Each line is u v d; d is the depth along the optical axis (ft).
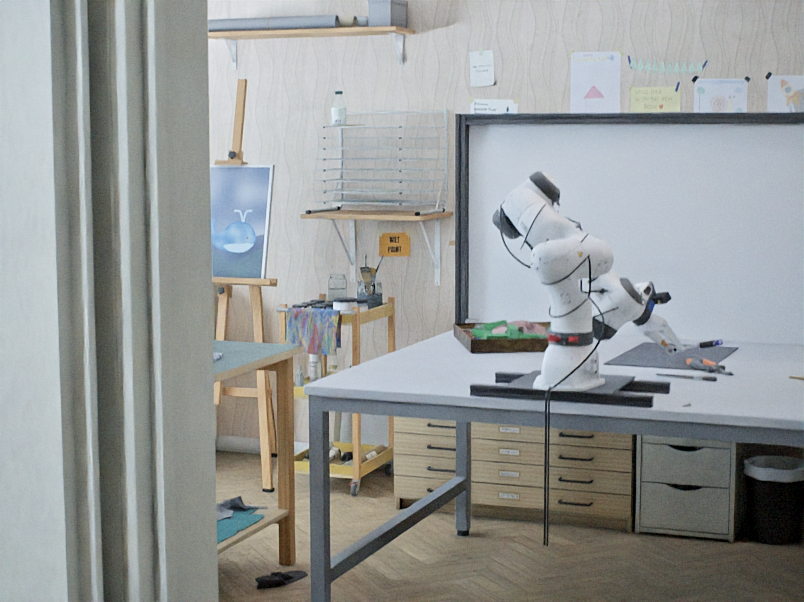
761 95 18.610
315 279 21.191
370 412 13.116
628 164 16.251
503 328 15.860
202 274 4.300
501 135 16.778
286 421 15.928
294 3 20.837
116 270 3.931
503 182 16.830
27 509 3.837
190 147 4.202
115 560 4.036
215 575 4.449
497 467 17.896
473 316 17.150
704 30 18.782
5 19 3.692
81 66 3.757
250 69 21.204
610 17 19.209
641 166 16.198
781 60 18.470
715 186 15.910
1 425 3.824
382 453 20.000
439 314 20.549
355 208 20.840
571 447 17.523
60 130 3.749
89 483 3.886
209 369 4.364
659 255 16.230
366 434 20.858
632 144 16.209
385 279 20.791
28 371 3.790
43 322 3.766
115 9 3.845
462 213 16.924
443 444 18.124
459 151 16.875
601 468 17.414
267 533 17.438
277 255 21.373
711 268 16.024
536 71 19.655
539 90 19.669
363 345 21.028
